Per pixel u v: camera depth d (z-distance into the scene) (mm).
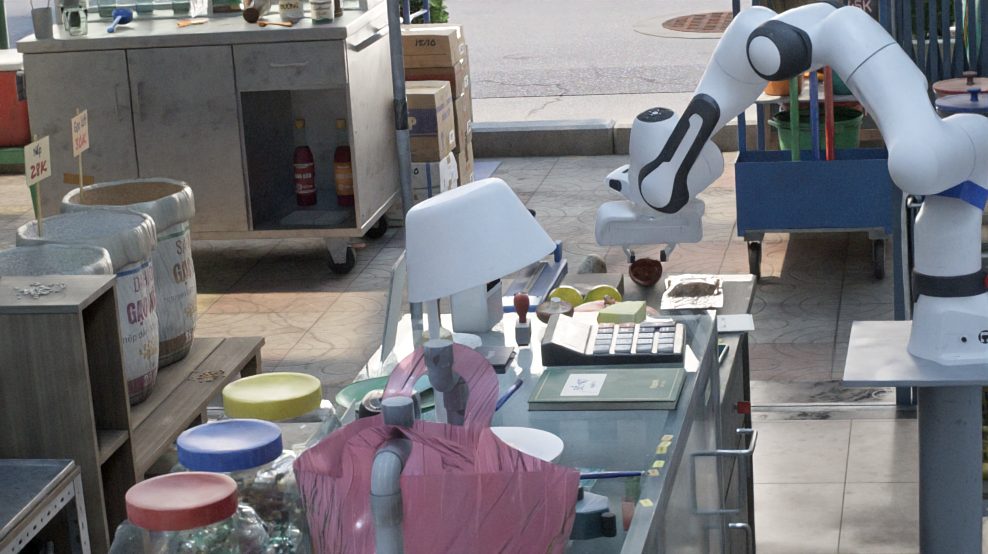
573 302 4114
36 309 4606
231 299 7422
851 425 5810
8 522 4261
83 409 4649
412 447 2232
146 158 7601
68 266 5115
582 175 8868
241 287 7562
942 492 3817
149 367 5368
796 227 7060
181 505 2241
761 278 7239
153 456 5027
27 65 7591
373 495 2163
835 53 3749
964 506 3820
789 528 5155
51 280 4792
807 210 7039
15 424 4687
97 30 7680
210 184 7584
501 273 2803
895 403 5941
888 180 6968
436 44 8345
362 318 7098
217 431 2458
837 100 7105
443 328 3374
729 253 7568
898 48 3735
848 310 6823
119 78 7544
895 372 3698
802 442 5712
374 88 7755
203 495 2265
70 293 4676
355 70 7504
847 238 7656
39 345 4629
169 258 5591
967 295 3717
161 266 5577
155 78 7521
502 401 3189
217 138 7537
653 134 4142
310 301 7333
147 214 5522
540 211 8330
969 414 3782
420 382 3249
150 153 7594
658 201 4077
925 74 5667
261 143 7734
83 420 4655
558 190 8643
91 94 7577
